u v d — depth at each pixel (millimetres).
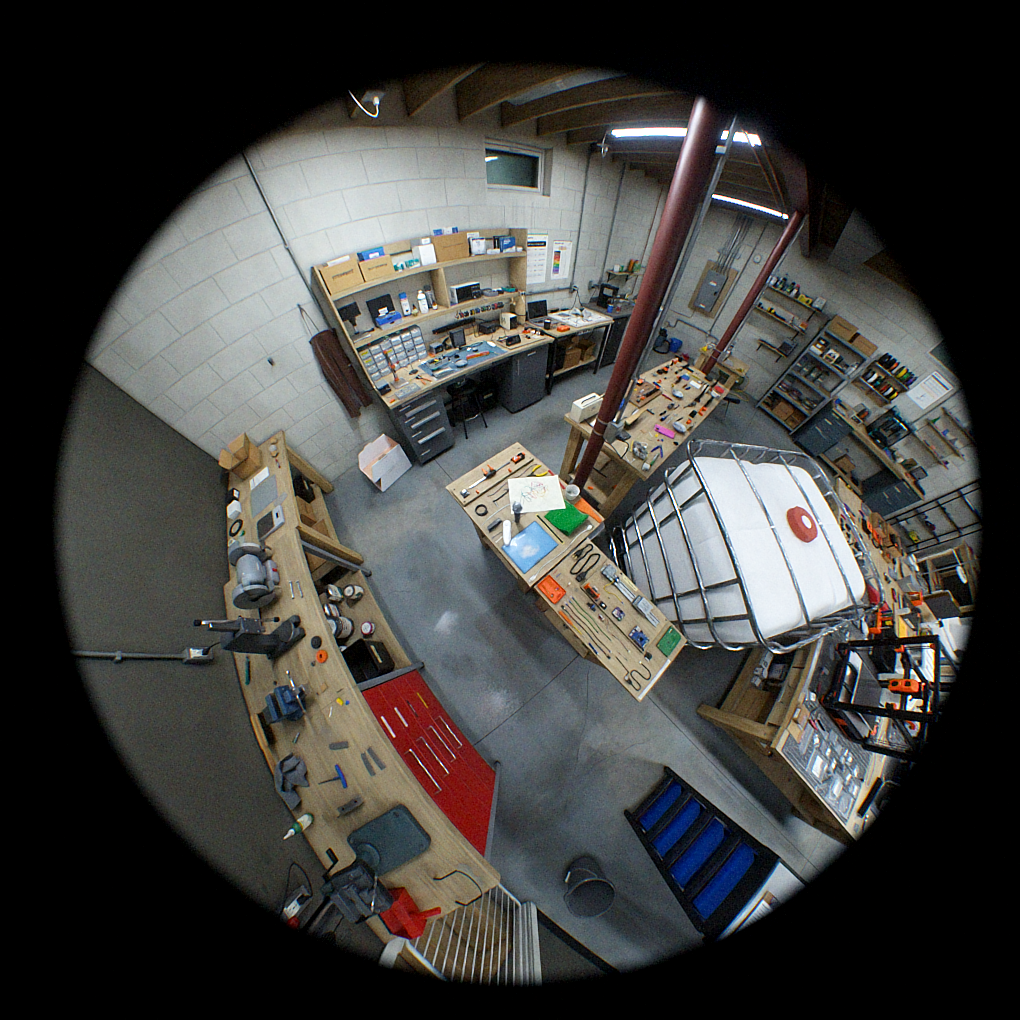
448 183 936
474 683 1488
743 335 2794
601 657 827
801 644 529
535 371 2366
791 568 680
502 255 1460
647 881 739
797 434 2744
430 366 1776
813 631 957
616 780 1146
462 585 1816
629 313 2582
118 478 459
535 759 1244
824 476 907
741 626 678
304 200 606
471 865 446
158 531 615
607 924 589
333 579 1807
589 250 2019
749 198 1045
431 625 1670
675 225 342
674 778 1017
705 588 856
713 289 2611
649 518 1345
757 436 2764
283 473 1307
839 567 675
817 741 602
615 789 1116
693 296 2982
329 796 523
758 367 2918
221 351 875
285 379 1326
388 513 2112
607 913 638
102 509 365
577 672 1520
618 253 2235
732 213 1646
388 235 1048
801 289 1696
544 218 1486
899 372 1175
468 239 1321
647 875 764
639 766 1181
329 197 669
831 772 493
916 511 1567
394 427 2439
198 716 427
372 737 656
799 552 724
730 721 1019
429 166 789
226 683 615
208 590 779
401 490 2231
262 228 584
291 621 802
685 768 1134
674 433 1406
